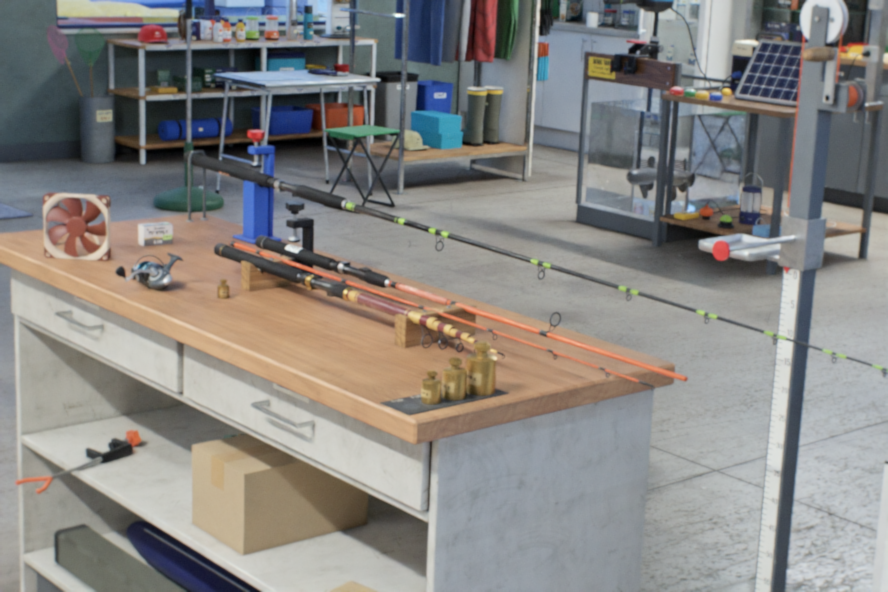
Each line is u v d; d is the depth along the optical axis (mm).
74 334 3421
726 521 4516
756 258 2664
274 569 3040
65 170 9830
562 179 10259
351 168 9864
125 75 10465
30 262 3409
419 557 3124
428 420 2448
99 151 10125
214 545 3143
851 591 4079
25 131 10091
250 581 3010
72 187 9268
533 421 2644
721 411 5528
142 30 10196
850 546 4374
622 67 8426
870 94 7972
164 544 3674
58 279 3315
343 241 8083
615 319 6734
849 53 9555
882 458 5109
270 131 10851
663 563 4203
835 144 9644
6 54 9905
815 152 2579
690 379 5898
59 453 3626
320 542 3178
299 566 3059
